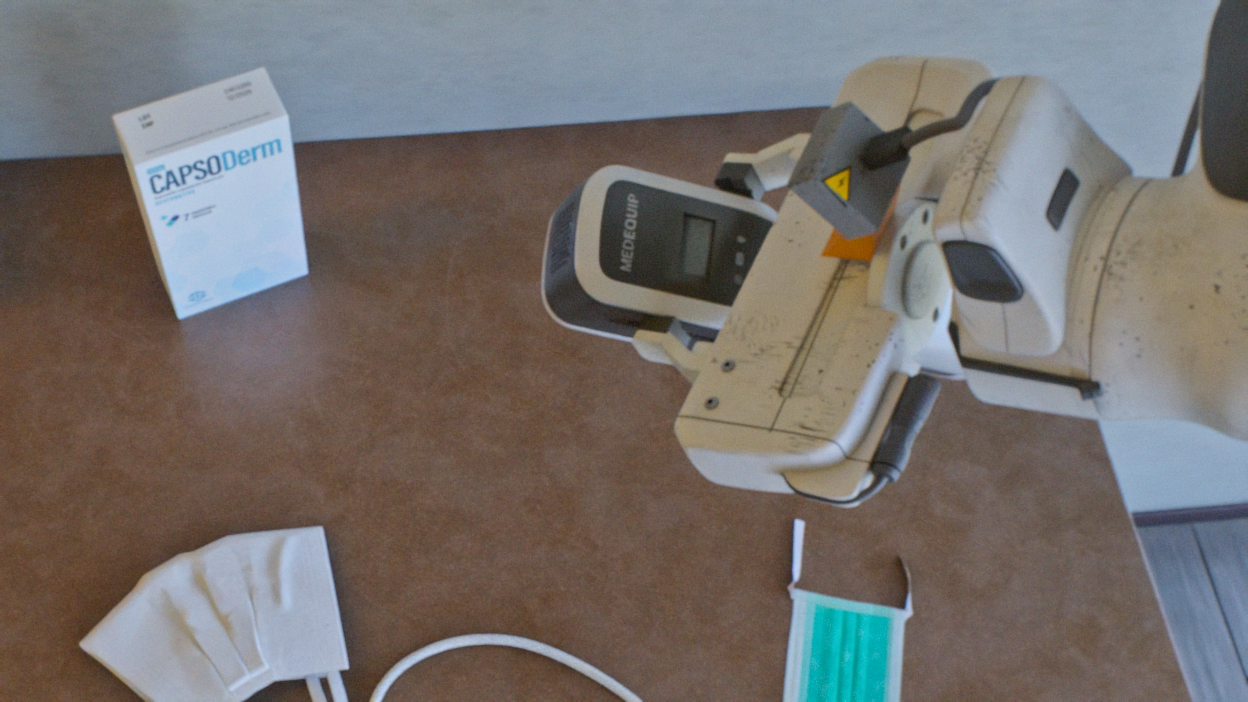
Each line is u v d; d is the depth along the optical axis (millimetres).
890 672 766
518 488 808
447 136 913
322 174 898
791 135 919
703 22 847
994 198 456
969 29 878
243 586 765
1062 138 472
